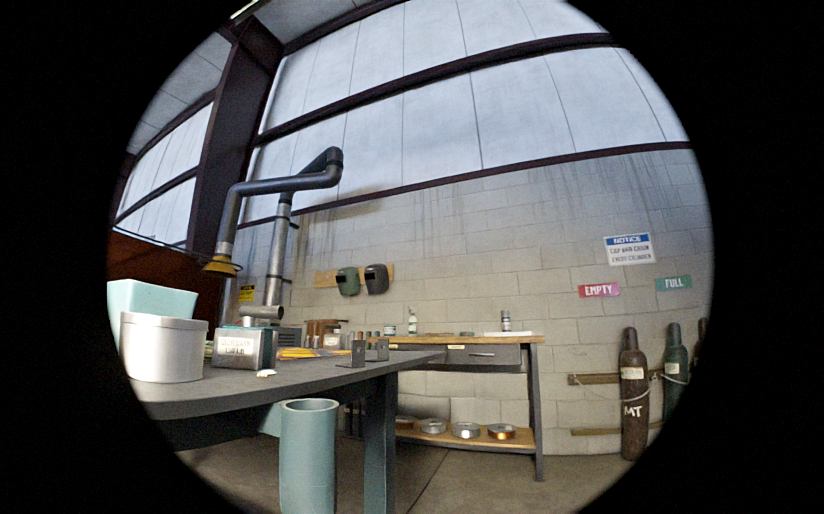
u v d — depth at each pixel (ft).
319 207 10.524
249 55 13.719
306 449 0.602
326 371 1.090
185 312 0.941
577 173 7.214
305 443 0.606
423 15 12.603
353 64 13.457
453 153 9.512
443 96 10.455
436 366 7.271
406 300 8.118
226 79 12.351
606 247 6.453
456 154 9.460
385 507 1.816
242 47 13.110
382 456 1.936
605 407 5.547
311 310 9.342
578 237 6.789
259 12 13.579
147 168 22.726
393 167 10.364
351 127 12.039
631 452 4.531
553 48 9.241
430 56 11.430
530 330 6.651
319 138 12.558
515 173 7.913
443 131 9.928
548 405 6.030
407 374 7.503
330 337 2.813
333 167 7.694
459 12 11.691
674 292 5.573
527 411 6.163
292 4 13.508
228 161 12.539
